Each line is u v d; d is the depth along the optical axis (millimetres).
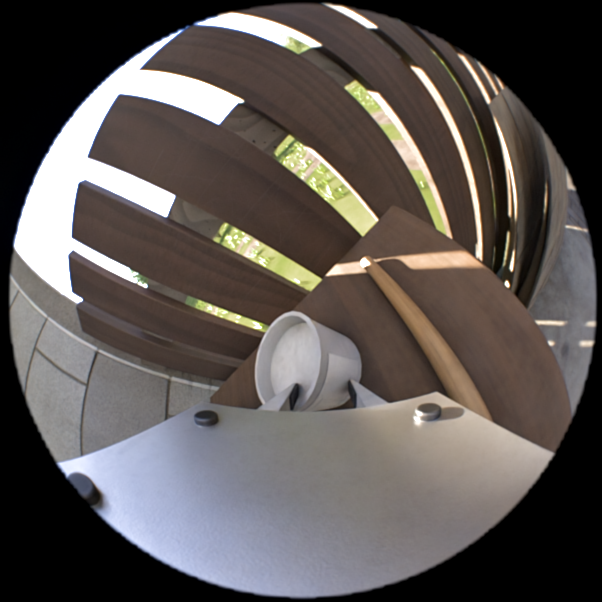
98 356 255
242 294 282
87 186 78
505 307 73
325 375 119
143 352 307
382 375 137
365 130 153
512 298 69
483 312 88
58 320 160
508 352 63
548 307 260
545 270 196
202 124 111
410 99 111
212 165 149
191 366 381
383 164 189
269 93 104
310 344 150
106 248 150
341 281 216
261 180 178
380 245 187
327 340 135
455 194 234
